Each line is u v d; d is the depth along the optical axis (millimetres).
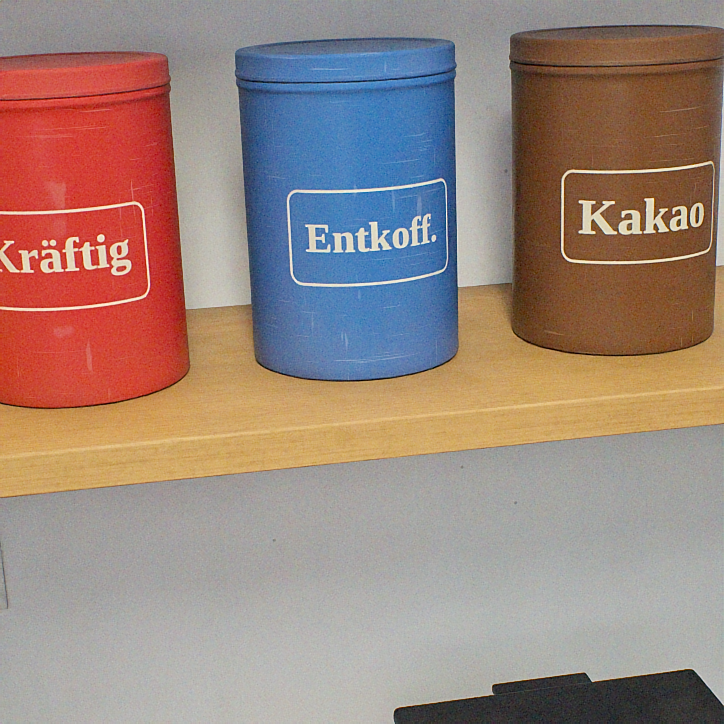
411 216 631
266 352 666
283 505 836
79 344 616
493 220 810
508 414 605
